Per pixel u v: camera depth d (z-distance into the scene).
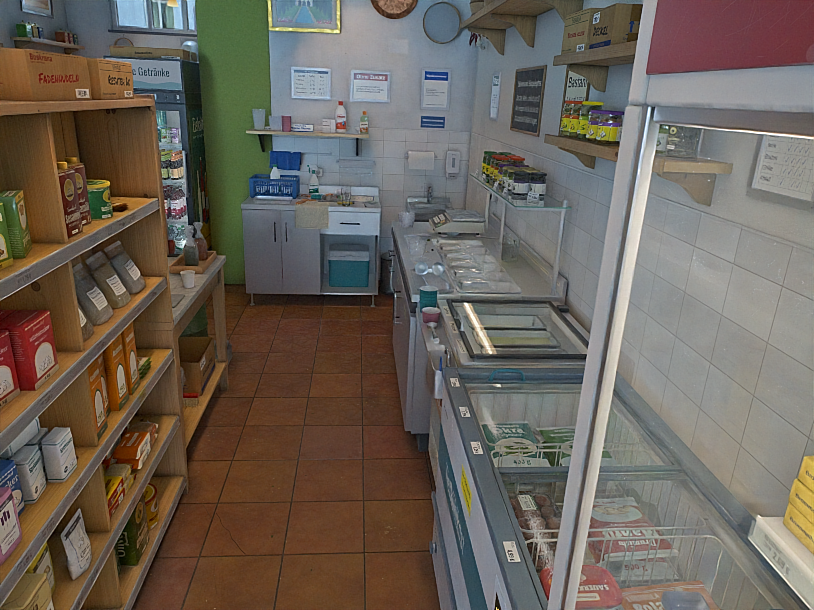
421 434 3.128
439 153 5.456
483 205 4.836
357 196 5.409
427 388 3.006
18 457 1.527
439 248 3.716
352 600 2.217
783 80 0.409
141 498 2.225
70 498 1.620
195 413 3.049
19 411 1.384
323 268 5.604
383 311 5.179
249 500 2.728
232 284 5.704
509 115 4.061
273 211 4.882
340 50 5.100
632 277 0.674
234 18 4.951
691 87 0.522
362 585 2.286
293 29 4.994
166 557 2.380
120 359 2.011
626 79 2.299
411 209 5.246
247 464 2.988
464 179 5.555
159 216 2.320
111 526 1.939
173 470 2.702
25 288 1.630
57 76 1.553
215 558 2.384
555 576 0.846
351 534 2.547
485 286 3.056
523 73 3.717
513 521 1.390
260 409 3.506
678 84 0.543
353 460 3.061
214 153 5.295
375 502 2.754
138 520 2.199
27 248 1.486
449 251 3.731
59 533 1.899
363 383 3.878
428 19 5.077
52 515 1.520
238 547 2.446
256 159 5.342
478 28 4.170
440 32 5.099
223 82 5.108
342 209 4.914
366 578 2.320
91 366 1.786
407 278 3.083
